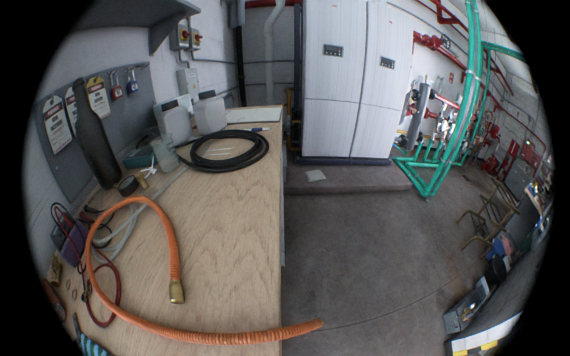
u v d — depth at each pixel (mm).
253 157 317
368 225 1221
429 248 953
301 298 802
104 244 127
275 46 1578
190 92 704
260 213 204
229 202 219
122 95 280
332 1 699
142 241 151
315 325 115
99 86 171
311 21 850
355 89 1242
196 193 232
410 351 375
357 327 617
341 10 753
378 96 1266
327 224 1251
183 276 128
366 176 1599
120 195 219
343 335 591
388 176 1603
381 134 1533
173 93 626
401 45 881
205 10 608
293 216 1325
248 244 168
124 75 273
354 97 1294
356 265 955
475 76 473
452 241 940
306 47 1013
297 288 855
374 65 1070
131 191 222
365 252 1028
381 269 903
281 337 86
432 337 382
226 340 74
